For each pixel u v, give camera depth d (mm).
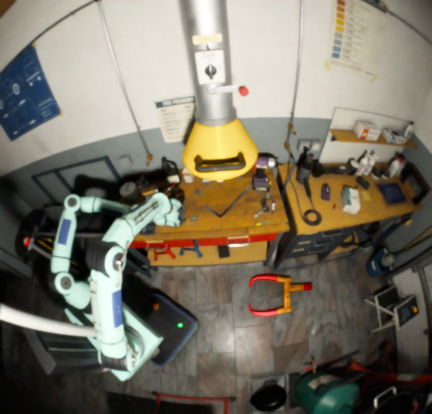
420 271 907
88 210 830
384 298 1137
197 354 1297
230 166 553
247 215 1191
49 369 254
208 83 466
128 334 578
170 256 1717
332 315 1360
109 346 392
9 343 906
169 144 1233
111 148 1211
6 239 1276
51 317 1409
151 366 1206
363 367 893
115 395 927
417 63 521
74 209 762
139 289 1719
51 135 1020
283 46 720
